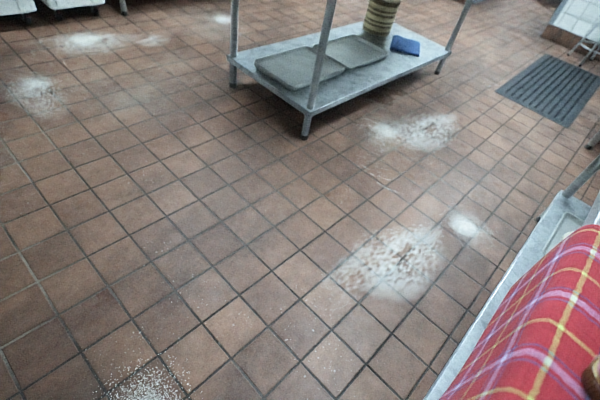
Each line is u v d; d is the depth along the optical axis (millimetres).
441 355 1284
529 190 2061
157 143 1794
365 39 2676
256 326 1240
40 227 1360
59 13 2392
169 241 1415
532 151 2366
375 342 1275
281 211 1625
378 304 1382
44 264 1263
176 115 1977
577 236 625
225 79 2325
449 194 1913
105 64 2205
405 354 1263
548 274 593
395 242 1614
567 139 2564
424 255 1591
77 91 1972
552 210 1646
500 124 2546
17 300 1164
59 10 2409
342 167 1914
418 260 1565
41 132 1708
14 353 1060
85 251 1324
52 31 2367
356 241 1579
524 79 3170
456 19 4082
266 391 1106
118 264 1311
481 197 1942
